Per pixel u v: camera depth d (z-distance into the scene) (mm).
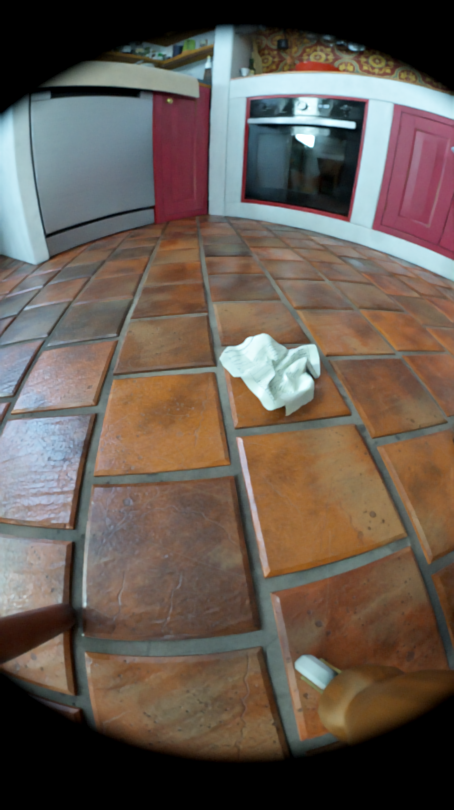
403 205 858
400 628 148
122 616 155
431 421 319
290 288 588
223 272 642
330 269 724
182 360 379
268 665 138
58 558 178
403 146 675
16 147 436
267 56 856
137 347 399
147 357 381
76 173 704
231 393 338
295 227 1218
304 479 258
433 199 759
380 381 372
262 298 542
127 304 506
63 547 186
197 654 143
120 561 188
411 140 636
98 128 635
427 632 139
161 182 1055
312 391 331
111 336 425
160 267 669
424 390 364
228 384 351
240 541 212
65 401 313
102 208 899
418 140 620
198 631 154
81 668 115
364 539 211
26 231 678
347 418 324
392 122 622
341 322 490
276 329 454
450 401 350
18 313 502
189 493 241
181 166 1084
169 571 188
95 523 209
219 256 753
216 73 754
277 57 841
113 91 559
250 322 467
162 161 980
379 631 149
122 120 683
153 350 394
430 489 246
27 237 697
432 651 124
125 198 959
